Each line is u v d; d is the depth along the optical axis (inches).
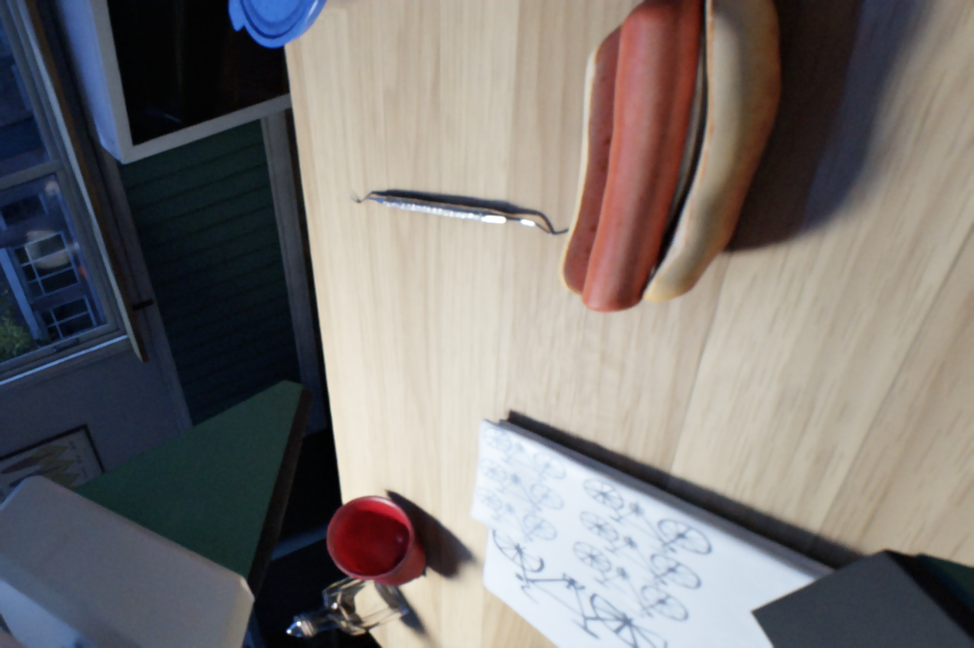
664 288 6.67
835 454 6.43
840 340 6.02
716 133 5.73
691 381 7.70
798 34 5.49
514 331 10.54
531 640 13.71
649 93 6.03
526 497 11.28
